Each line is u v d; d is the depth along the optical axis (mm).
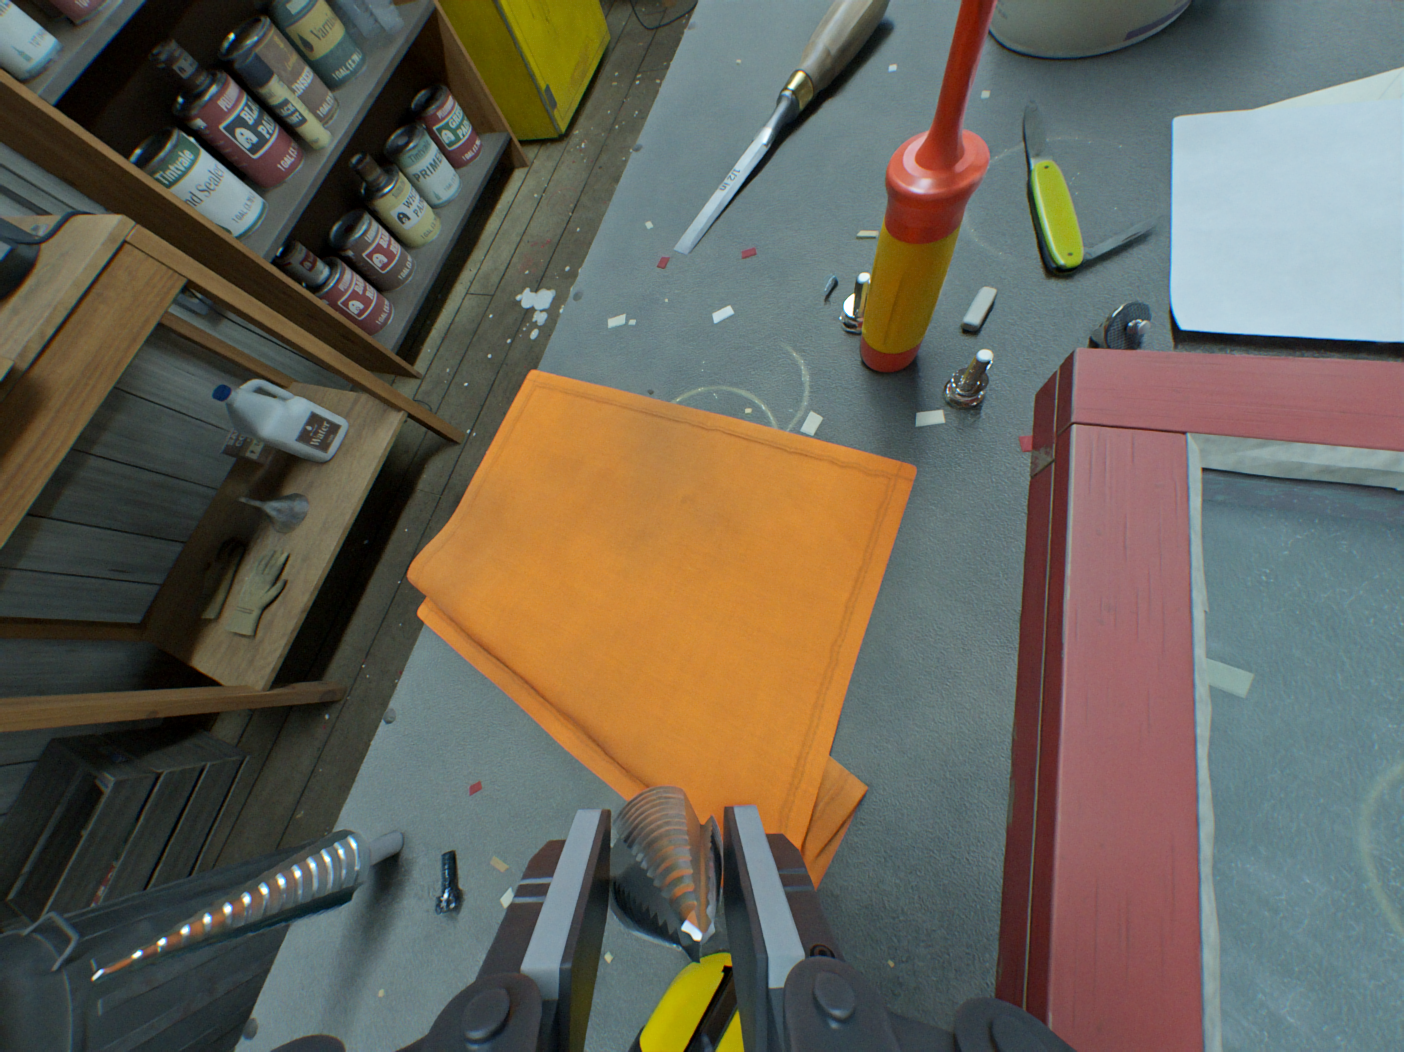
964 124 268
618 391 270
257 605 1157
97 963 715
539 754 217
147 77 1114
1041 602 168
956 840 167
